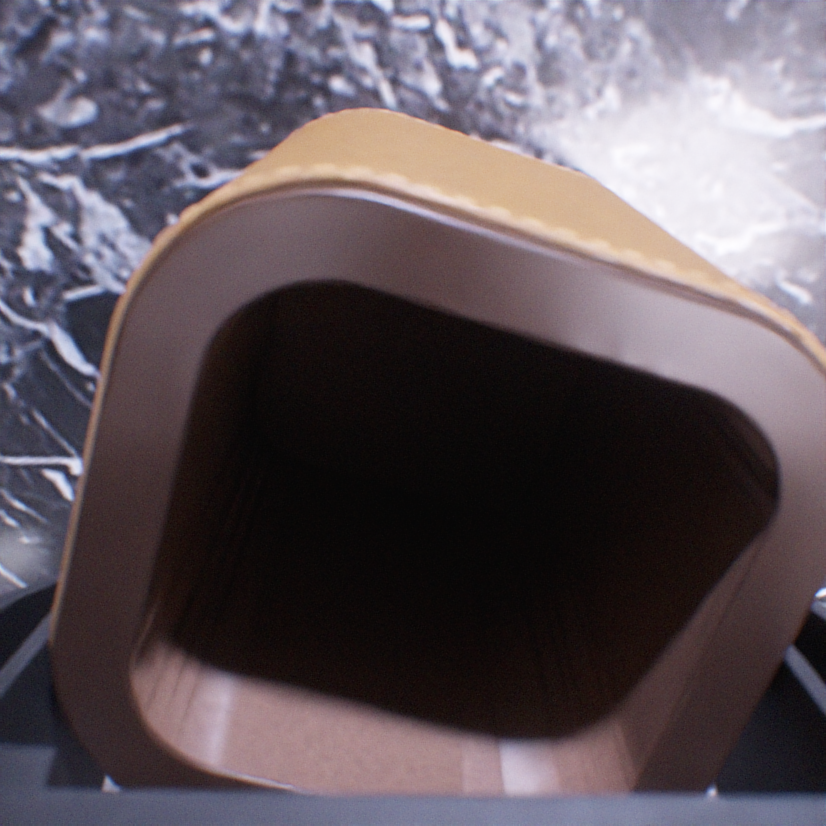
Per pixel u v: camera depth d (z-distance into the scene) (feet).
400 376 0.603
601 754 0.395
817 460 0.310
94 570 0.324
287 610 0.467
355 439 0.619
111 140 0.589
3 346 0.639
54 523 0.690
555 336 0.294
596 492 0.506
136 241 0.613
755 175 0.600
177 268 0.285
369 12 0.563
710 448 0.383
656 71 0.576
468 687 0.455
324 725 0.400
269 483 0.577
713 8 0.563
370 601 0.498
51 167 0.595
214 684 0.399
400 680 0.444
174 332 0.292
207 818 0.196
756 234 0.614
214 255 0.283
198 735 0.369
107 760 0.355
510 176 0.415
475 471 0.628
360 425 0.615
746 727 0.377
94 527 0.318
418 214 0.279
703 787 0.362
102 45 0.569
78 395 0.653
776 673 0.347
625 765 0.376
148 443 0.306
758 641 0.337
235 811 0.197
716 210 0.608
